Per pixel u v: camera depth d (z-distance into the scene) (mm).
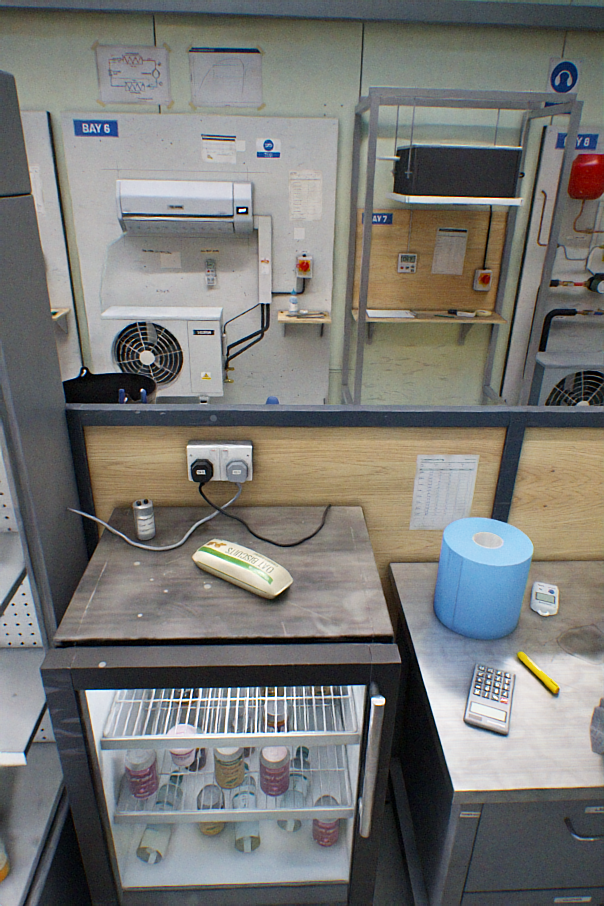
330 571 1246
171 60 3529
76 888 1420
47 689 1015
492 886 1175
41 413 1214
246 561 1166
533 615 1393
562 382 4258
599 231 3911
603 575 1538
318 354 4248
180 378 3888
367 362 4364
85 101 3596
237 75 3573
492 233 4002
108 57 3505
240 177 3745
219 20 3457
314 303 4095
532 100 3128
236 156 3694
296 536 1361
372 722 1001
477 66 3610
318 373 4307
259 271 3930
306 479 1463
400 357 4359
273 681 1030
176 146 3656
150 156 3672
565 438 1448
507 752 1062
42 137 3602
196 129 3622
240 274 3992
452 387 4475
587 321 4233
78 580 1442
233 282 4012
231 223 3669
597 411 1412
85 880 1488
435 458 1454
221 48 3512
